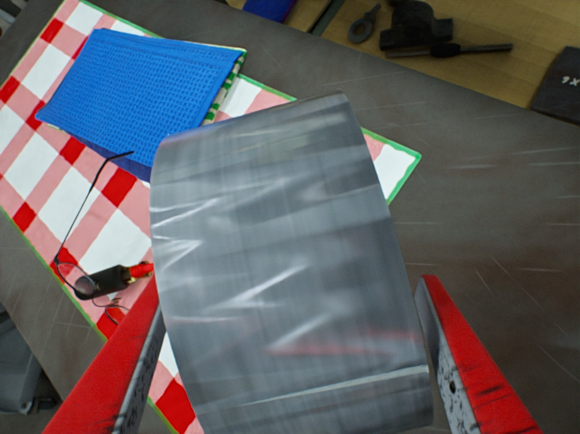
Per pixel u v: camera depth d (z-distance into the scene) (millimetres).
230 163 114
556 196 334
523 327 315
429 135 393
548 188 338
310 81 471
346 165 106
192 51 547
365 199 102
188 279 103
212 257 103
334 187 104
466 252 348
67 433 82
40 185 613
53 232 567
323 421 110
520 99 924
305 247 101
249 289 101
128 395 89
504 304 324
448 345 102
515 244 335
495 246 340
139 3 660
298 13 1281
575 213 324
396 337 100
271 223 103
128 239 507
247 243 103
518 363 309
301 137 114
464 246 350
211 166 115
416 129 401
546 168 343
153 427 414
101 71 606
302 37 497
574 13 936
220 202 108
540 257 325
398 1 1124
